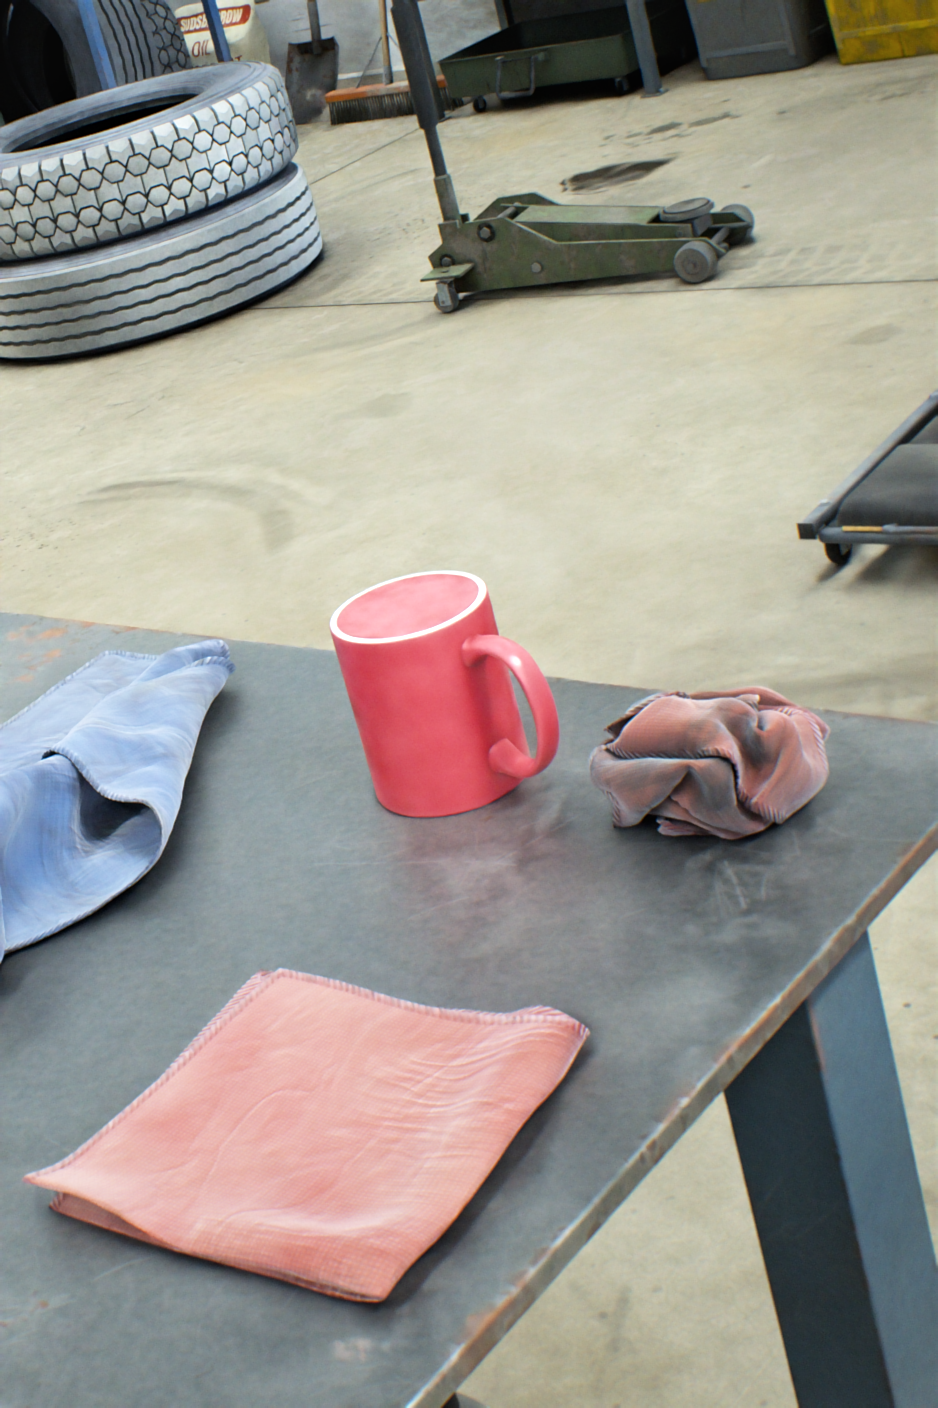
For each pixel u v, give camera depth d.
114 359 5.727
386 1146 0.822
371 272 5.795
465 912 0.973
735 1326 1.874
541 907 0.959
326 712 1.214
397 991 0.929
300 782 1.142
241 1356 0.746
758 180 5.509
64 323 5.776
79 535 4.432
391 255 5.909
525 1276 0.742
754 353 4.262
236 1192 0.822
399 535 3.898
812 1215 1.033
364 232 6.268
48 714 1.323
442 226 5.245
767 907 0.907
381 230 6.228
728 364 4.246
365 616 1.075
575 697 1.141
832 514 3.203
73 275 5.715
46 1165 0.885
